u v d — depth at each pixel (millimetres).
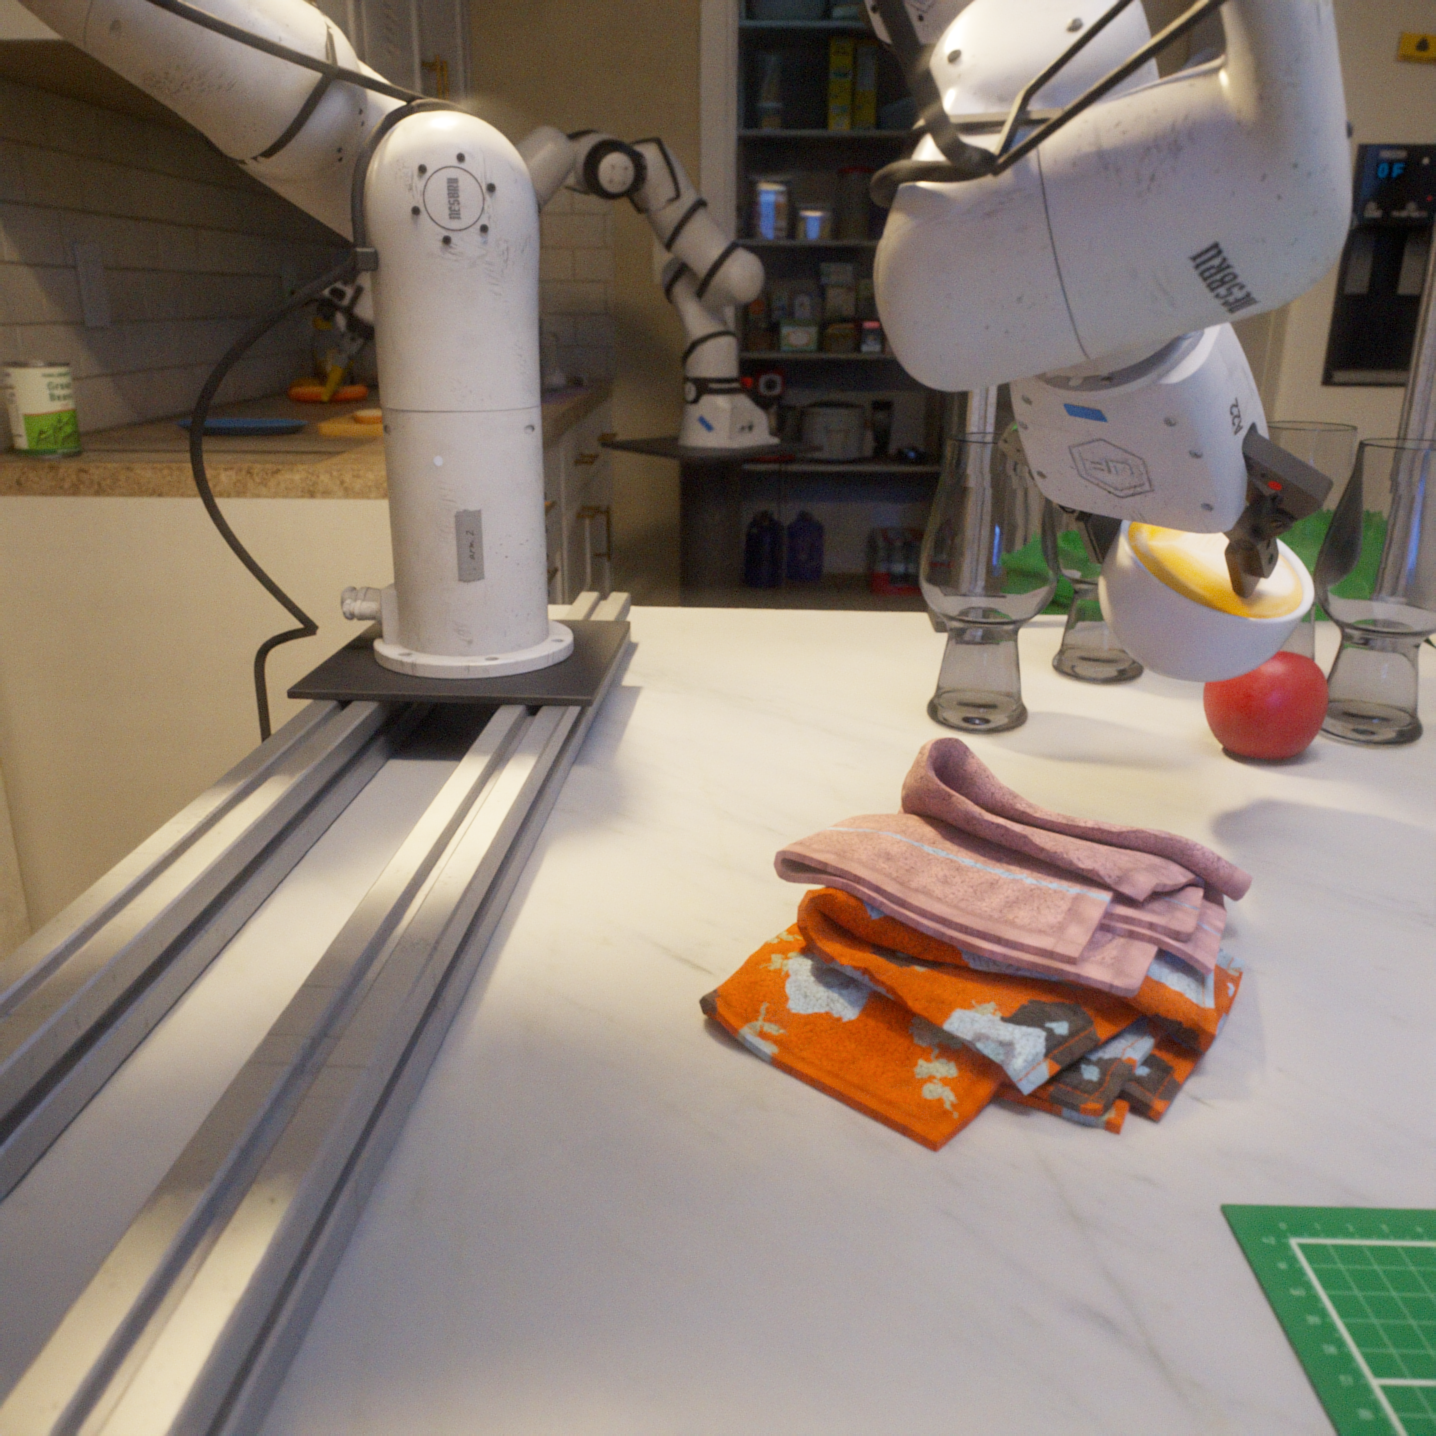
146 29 627
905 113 4746
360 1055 385
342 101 662
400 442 725
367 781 706
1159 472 543
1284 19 314
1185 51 2843
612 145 2253
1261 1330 336
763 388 4728
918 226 387
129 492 1502
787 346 4667
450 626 749
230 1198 334
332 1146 348
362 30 2049
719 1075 445
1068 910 471
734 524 2667
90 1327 283
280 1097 371
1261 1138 413
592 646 816
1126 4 378
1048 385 520
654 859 615
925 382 417
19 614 1553
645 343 3069
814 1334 334
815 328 4648
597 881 592
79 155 1778
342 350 2277
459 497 724
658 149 2344
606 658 789
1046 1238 369
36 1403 264
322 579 1530
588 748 766
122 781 1621
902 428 5114
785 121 4763
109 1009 451
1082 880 491
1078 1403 313
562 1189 387
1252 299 370
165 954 491
